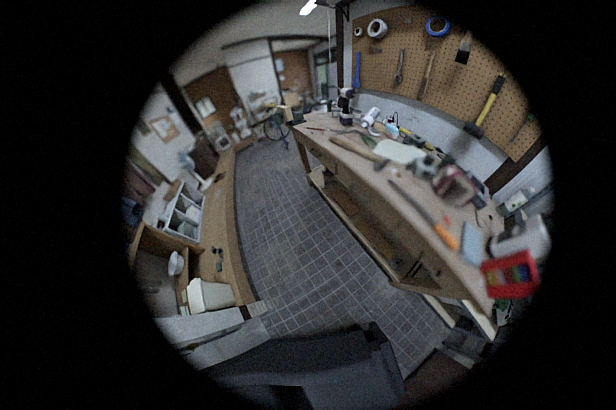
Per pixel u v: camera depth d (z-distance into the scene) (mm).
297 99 3866
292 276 902
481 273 156
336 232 1139
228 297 483
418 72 297
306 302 777
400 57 285
